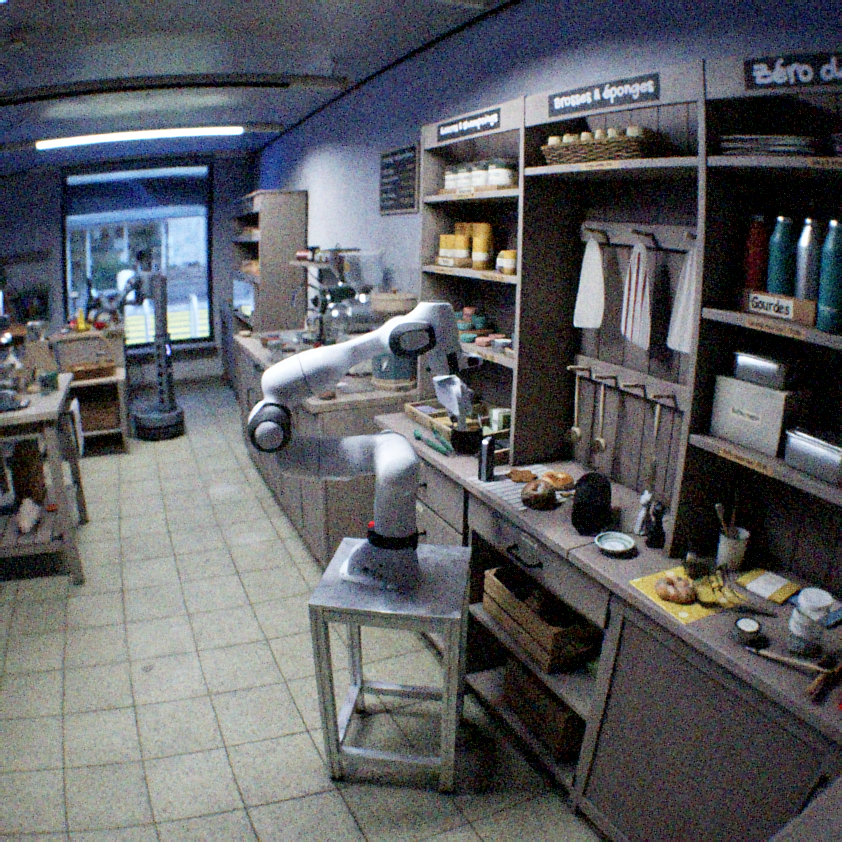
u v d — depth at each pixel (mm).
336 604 1589
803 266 1108
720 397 1320
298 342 4012
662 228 1598
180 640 2451
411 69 2898
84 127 3826
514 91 2175
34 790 1482
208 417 5640
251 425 1469
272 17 2177
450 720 1649
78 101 3044
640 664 1344
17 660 2115
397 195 3174
